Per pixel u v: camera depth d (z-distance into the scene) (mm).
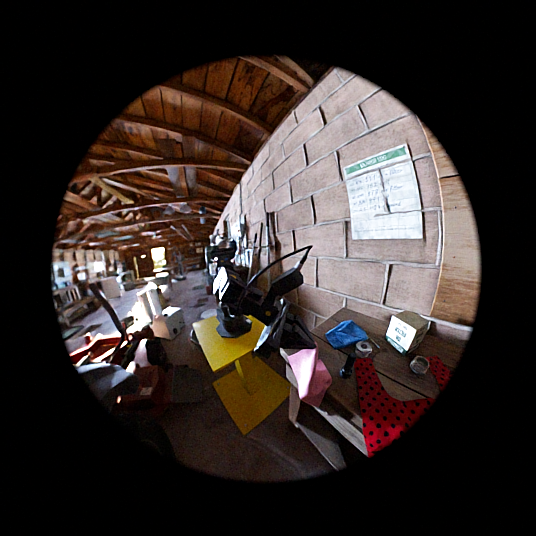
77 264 1963
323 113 372
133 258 6005
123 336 369
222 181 2058
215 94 492
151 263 6827
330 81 227
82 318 1219
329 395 169
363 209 416
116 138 625
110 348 574
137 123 521
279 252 1067
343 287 582
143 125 577
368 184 362
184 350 1170
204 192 2558
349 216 487
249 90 475
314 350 211
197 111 648
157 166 865
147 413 313
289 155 698
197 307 2410
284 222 934
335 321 423
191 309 2311
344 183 458
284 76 265
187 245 8040
